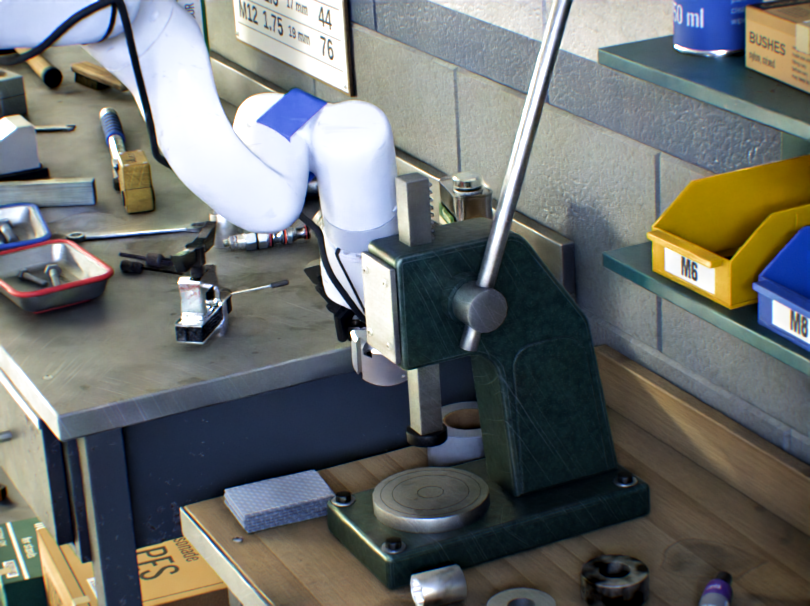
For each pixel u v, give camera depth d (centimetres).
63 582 267.9
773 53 147.8
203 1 277.2
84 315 217.4
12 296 218.1
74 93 312.0
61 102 307.1
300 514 188.8
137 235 242.7
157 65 165.7
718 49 156.0
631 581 169.4
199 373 199.7
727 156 183.3
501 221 168.9
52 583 278.7
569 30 205.2
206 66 167.1
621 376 205.9
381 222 179.2
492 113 225.3
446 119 236.8
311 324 210.7
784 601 169.5
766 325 149.3
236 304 217.8
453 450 194.5
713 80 149.5
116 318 215.9
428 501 180.5
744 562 176.4
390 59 248.0
